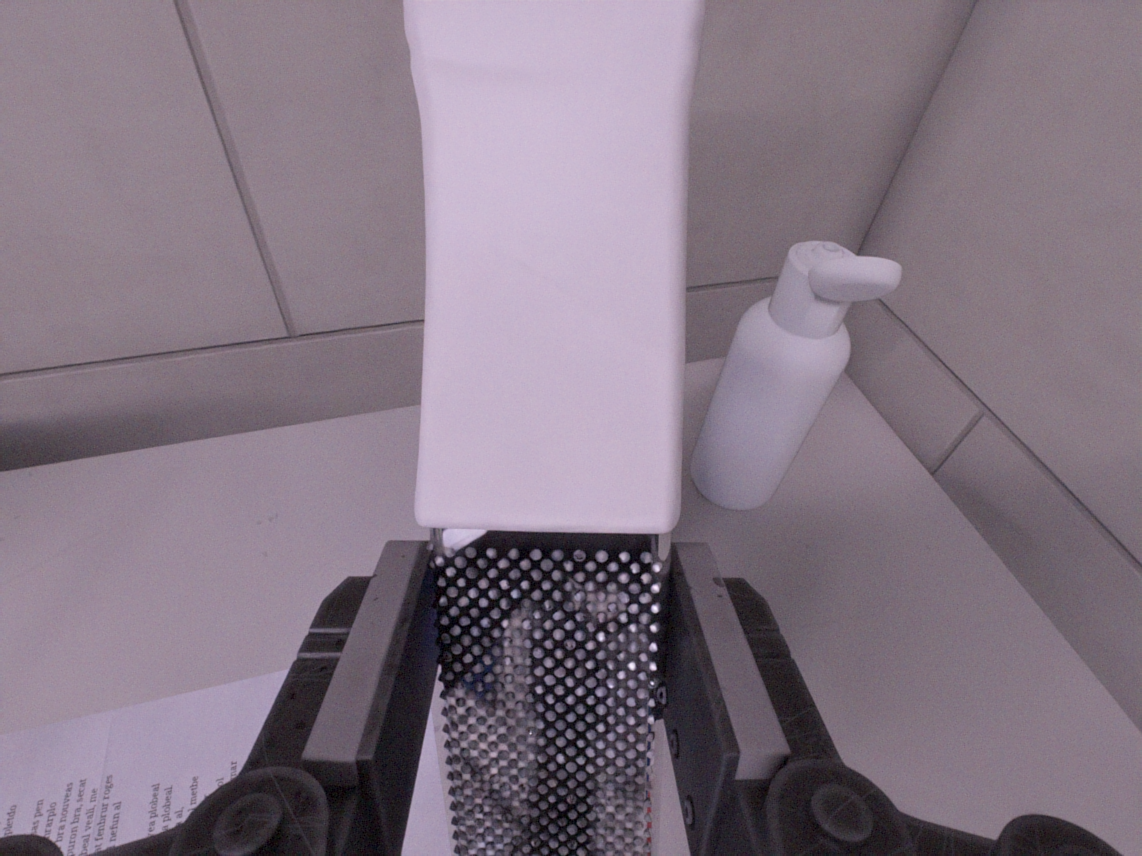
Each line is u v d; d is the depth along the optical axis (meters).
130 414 0.365
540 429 0.076
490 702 0.086
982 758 0.243
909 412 0.429
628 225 0.078
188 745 0.223
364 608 0.074
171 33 0.238
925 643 0.275
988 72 0.331
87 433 0.365
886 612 0.284
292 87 0.265
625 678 0.083
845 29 0.321
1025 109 0.315
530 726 0.087
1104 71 0.277
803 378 0.236
